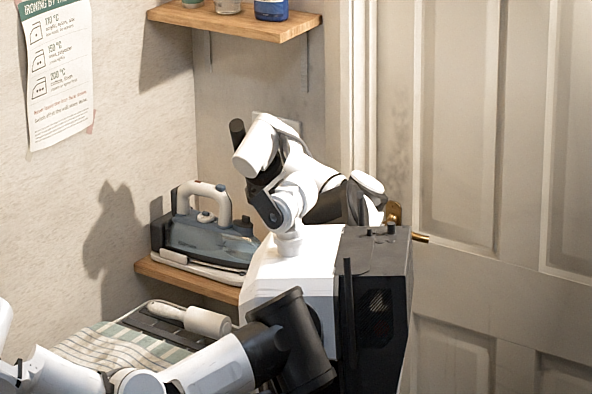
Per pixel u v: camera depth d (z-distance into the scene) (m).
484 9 2.908
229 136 3.375
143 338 3.077
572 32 2.790
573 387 3.015
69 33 3.018
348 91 3.085
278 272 2.345
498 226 3.038
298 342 2.181
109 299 3.290
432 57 3.028
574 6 2.771
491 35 2.917
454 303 3.163
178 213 3.306
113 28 3.135
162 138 3.345
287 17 3.059
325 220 2.571
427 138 3.097
